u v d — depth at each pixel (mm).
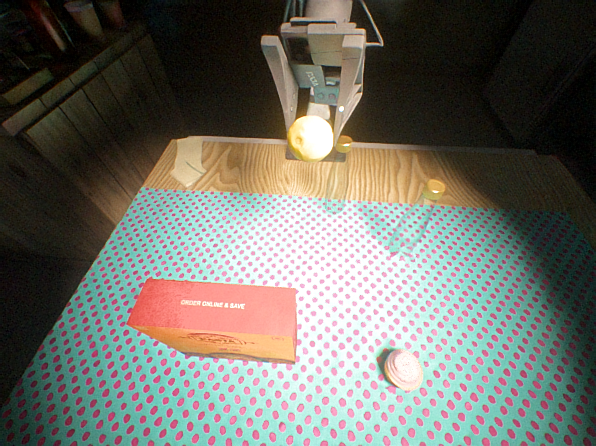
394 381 426
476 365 465
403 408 429
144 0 1954
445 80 2622
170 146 882
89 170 887
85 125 858
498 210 680
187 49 2194
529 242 618
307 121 311
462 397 436
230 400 441
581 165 1580
